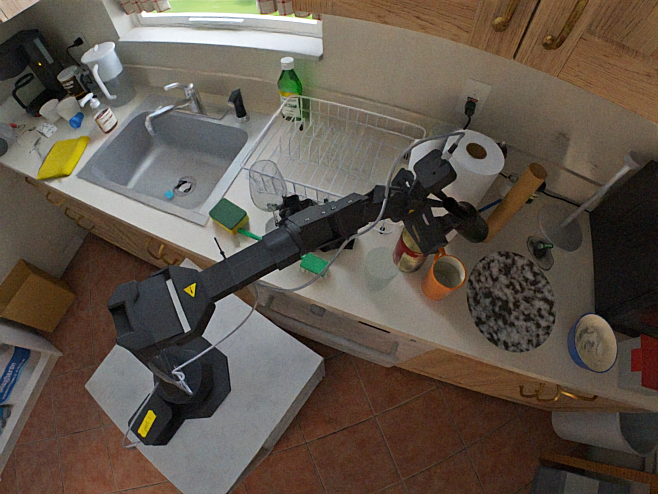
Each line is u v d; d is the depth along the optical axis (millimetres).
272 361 704
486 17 319
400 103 858
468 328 664
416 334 662
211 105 1034
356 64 796
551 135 715
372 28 682
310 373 691
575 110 621
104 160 969
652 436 834
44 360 1347
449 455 1245
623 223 623
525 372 621
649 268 501
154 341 321
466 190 570
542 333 630
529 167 531
